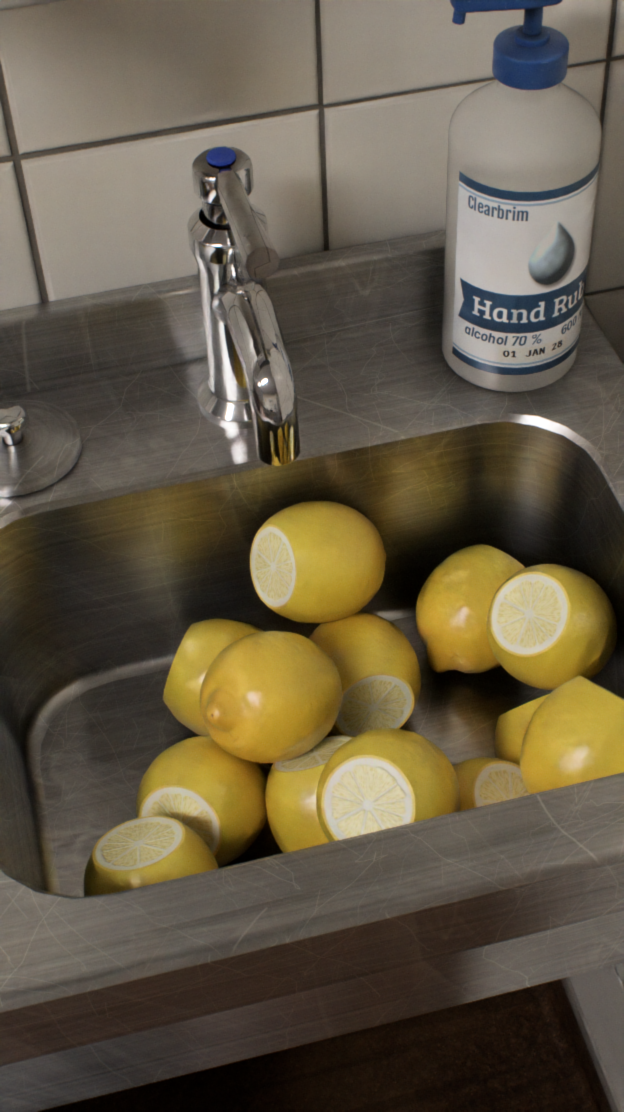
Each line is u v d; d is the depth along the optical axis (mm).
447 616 795
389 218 812
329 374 817
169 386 815
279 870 615
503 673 832
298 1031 658
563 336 782
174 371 823
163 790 718
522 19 746
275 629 852
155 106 731
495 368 789
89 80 713
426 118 773
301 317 824
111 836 697
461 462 806
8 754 753
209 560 807
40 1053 612
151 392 812
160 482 769
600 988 1307
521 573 757
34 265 780
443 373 814
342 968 623
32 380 810
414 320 843
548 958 667
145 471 772
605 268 874
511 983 676
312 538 753
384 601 858
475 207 726
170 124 740
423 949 628
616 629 763
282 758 722
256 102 743
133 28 700
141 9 694
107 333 800
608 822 624
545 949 660
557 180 706
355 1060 1448
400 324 842
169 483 769
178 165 757
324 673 723
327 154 775
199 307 803
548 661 740
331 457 782
